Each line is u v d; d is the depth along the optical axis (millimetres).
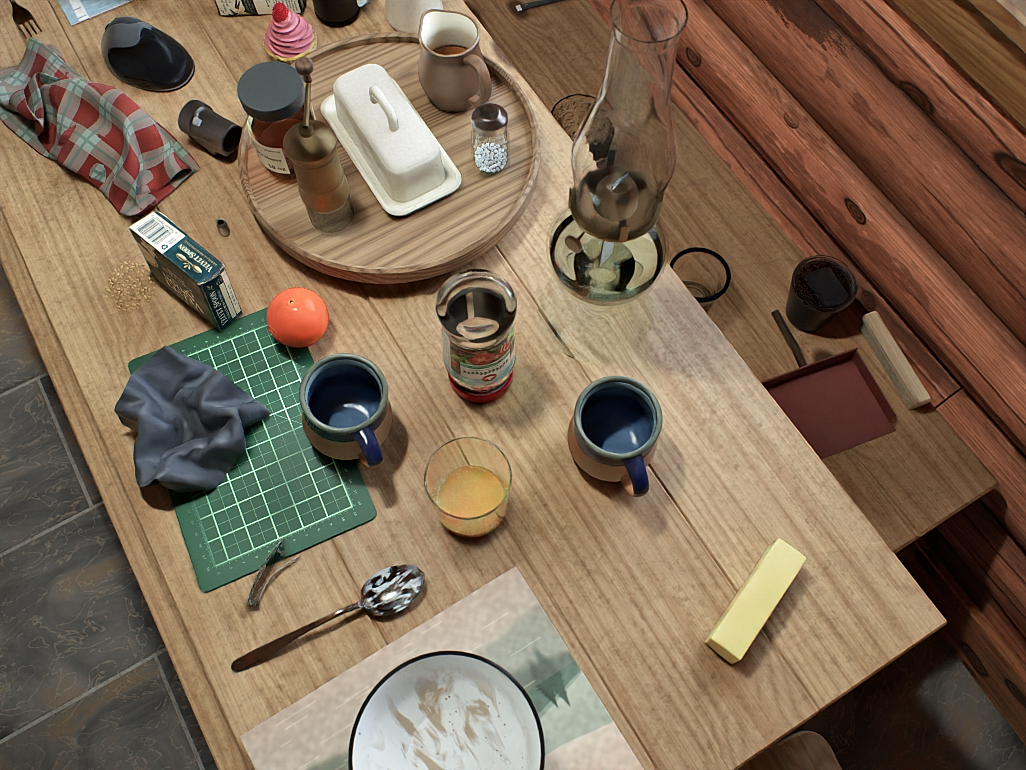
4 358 1807
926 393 1253
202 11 1184
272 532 895
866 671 846
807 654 852
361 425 849
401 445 937
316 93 1077
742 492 918
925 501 1226
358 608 857
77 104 1060
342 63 1096
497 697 810
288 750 811
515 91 1068
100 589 1620
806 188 1353
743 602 840
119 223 1047
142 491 915
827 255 1407
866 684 1559
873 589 878
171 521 902
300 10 1176
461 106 1052
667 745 819
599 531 900
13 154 1087
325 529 897
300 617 864
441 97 1032
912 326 1304
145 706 1539
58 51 1132
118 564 1638
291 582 878
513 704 799
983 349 1193
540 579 882
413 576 873
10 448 1729
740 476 925
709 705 833
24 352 1813
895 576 883
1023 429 1189
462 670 809
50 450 1728
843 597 875
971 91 1009
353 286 1014
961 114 1033
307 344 951
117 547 1651
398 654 846
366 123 984
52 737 1518
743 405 957
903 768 1504
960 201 1108
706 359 979
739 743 820
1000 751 1516
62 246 1034
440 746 810
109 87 1052
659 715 829
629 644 855
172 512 906
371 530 899
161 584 905
